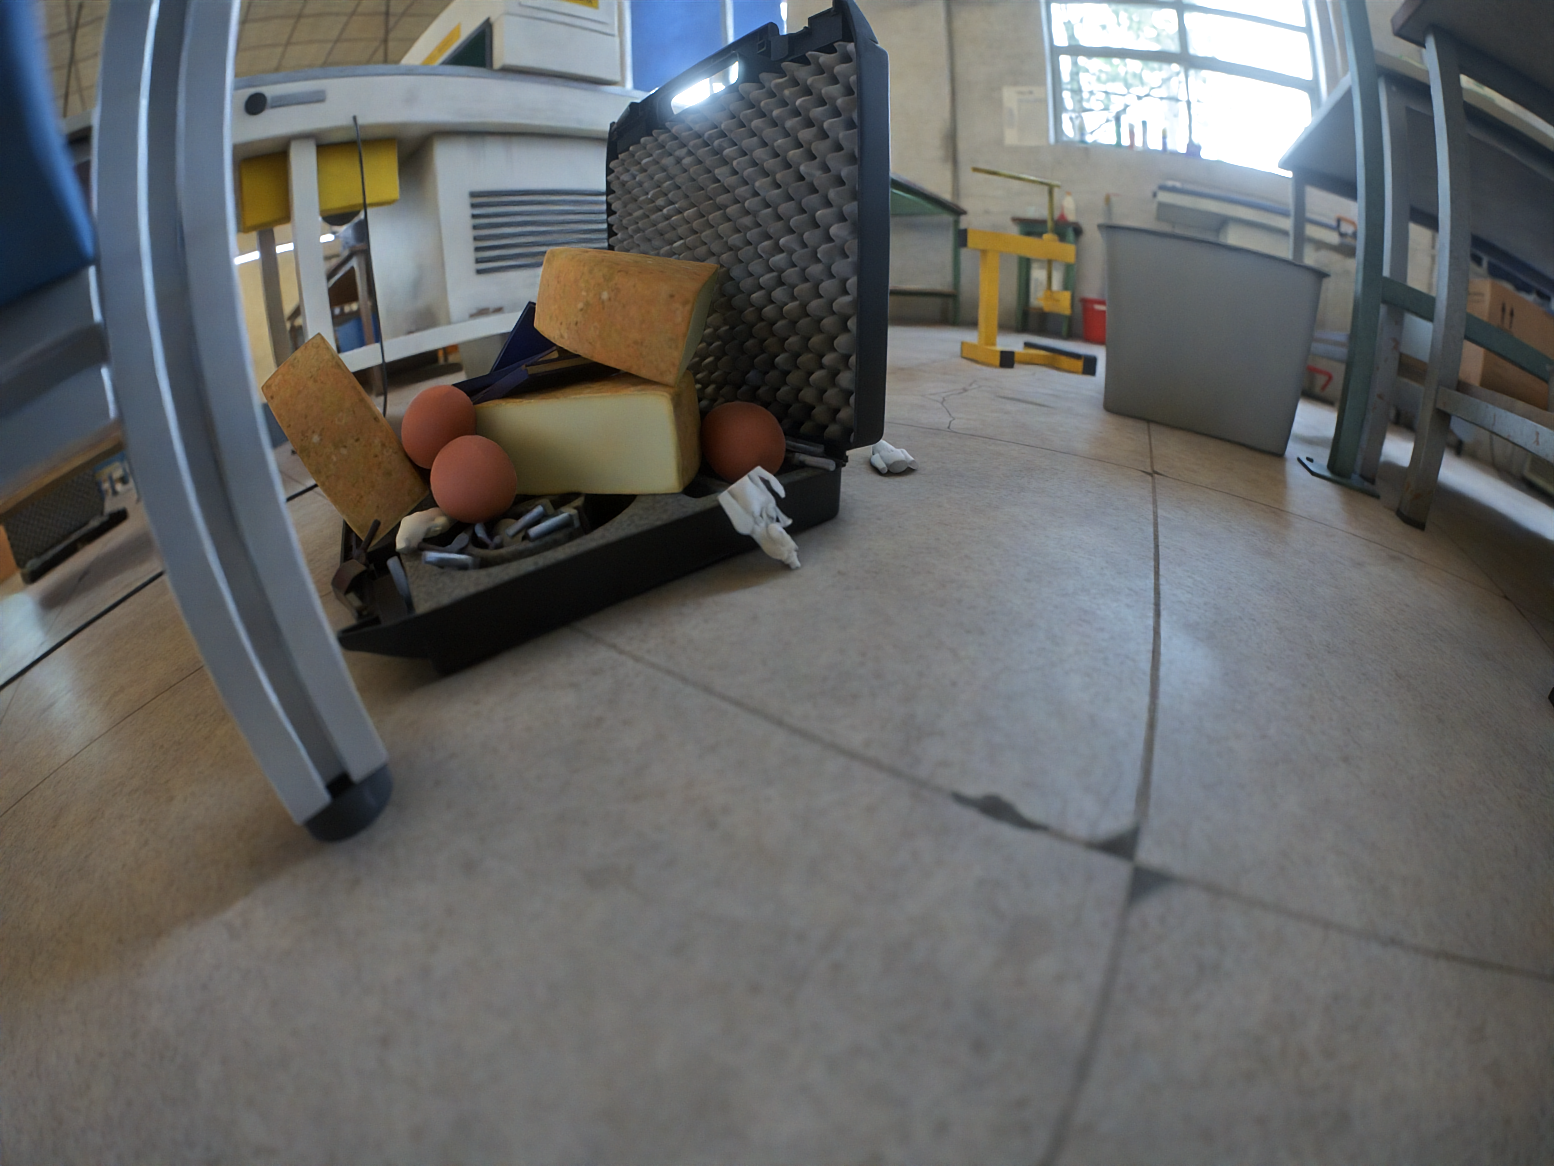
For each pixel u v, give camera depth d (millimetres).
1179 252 650
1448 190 226
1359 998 93
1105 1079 106
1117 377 821
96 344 72
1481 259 928
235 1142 70
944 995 138
